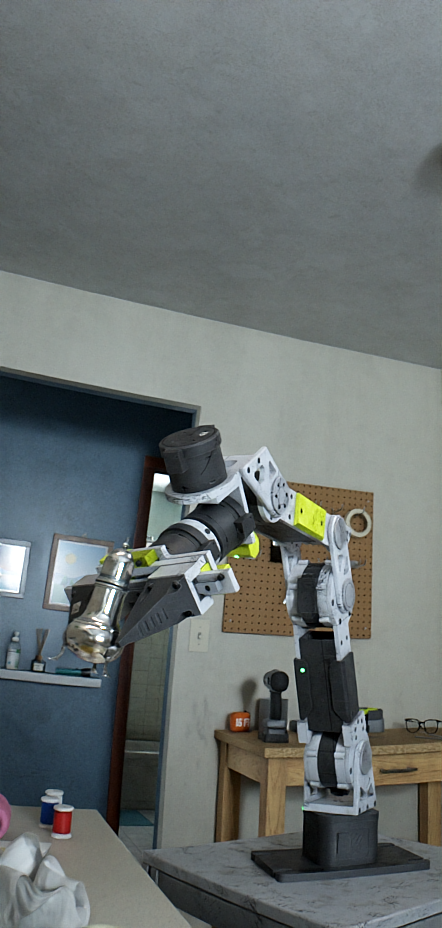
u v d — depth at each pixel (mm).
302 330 3164
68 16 1640
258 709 2472
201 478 714
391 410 3311
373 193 2259
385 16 1645
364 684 2691
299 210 2348
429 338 3216
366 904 702
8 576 3225
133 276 2762
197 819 2198
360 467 3112
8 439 3517
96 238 2521
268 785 1953
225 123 1979
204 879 764
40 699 3047
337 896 727
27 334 2693
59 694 3097
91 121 1972
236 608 2589
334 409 3179
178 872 796
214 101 1902
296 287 2813
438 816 2486
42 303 2773
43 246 2576
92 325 2833
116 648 557
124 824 4035
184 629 2489
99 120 1968
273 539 922
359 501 3015
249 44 1725
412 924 685
